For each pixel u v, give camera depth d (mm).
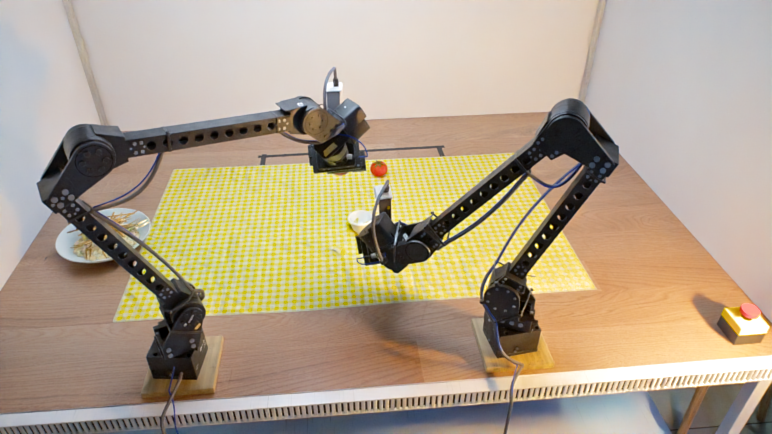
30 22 1680
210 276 1496
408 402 1197
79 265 1539
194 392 1184
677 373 1224
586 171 978
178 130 962
